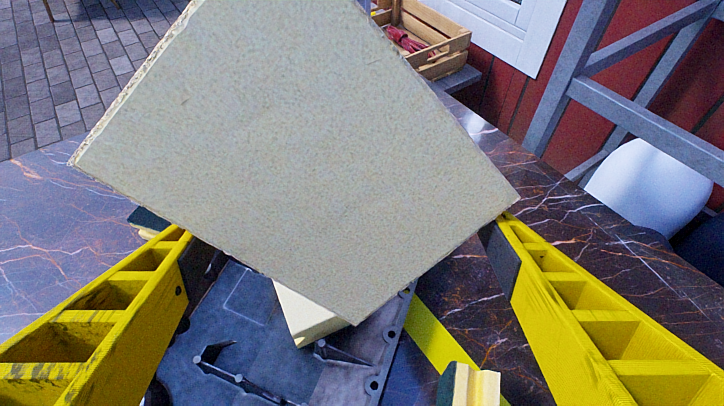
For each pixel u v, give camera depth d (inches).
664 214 30.59
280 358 16.13
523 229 4.42
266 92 3.23
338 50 3.15
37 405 2.70
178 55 2.96
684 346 2.90
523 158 23.71
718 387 2.66
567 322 3.10
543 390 15.37
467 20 51.39
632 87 37.86
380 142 3.67
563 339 3.13
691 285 18.18
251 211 3.83
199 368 15.59
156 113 3.16
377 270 4.59
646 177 30.39
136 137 3.23
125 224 20.87
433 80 50.15
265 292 17.80
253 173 3.61
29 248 19.96
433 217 4.30
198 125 3.27
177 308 3.82
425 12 52.85
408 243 4.44
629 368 2.72
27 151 67.46
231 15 2.87
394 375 15.80
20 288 18.51
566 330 3.09
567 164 48.47
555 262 3.97
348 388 14.55
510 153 24.00
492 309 17.55
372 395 13.77
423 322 17.19
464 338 16.73
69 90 78.95
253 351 16.29
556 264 3.96
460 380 13.11
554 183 22.37
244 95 3.21
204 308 16.99
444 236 4.49
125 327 2.96
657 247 19.53
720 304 17.57
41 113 74.21
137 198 3.53
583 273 3.69
